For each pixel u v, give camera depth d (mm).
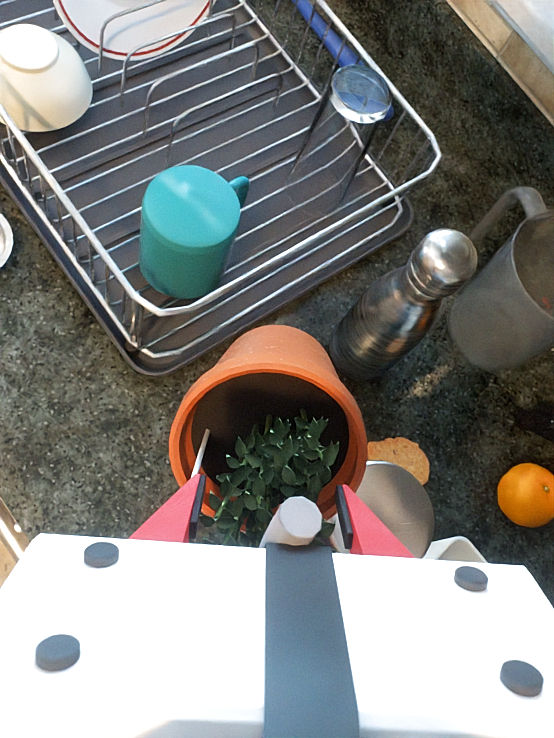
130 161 657
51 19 719
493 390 706
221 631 101
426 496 390
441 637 105
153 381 617
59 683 88
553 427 660
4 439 568
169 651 96
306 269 694
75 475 573
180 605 106
